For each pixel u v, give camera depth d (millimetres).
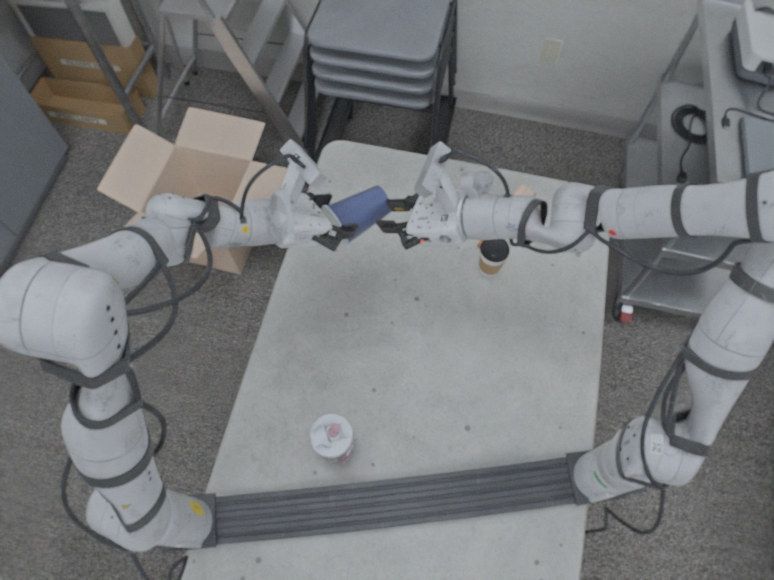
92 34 2003
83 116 2421
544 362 1242
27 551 1741
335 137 2328
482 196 923
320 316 1293
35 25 2300
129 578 1713
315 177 871
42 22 2276
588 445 1163
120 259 643
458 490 1099
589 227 814
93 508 772
